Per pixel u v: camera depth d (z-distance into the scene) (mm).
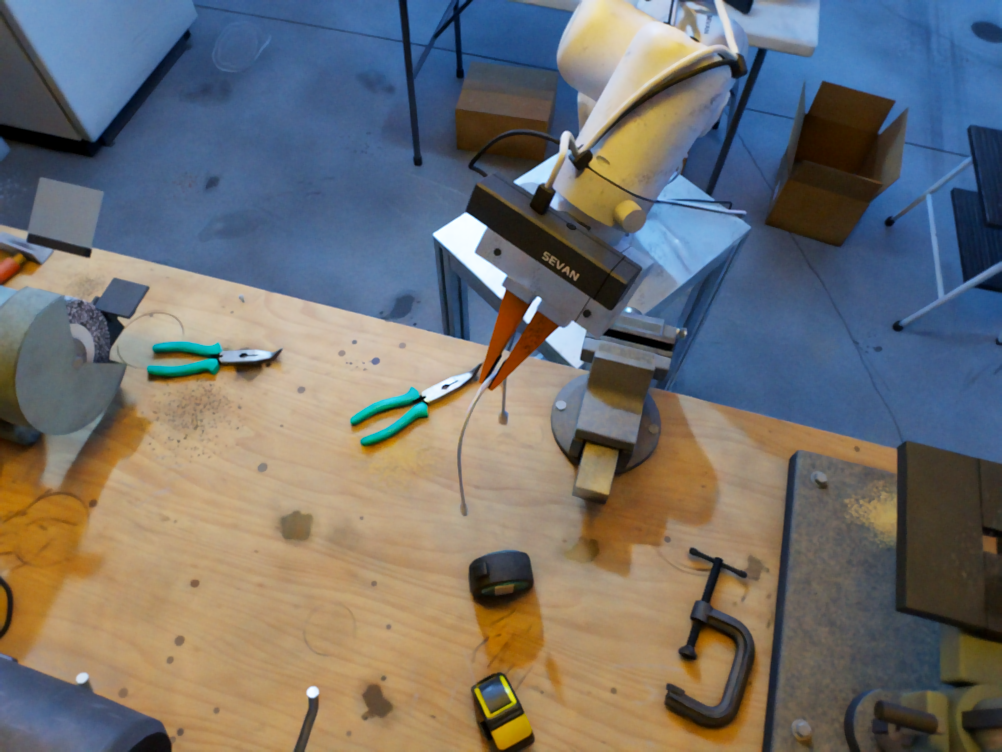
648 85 438
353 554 843
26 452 903
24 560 833
